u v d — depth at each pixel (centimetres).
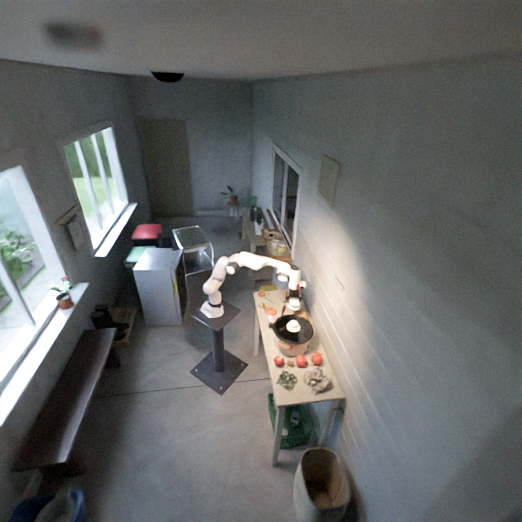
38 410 214.8
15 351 199.7
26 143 215.6
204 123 546.4
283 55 92.8
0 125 191.1
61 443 195.2
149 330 344.8
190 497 207.4
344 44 65.7
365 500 168.0
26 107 218.2
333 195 188.8
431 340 108.2
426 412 113.0
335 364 202.3
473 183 87.6
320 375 193.1
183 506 203.0
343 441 194.8
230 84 519.0
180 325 350.8
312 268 242.8
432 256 105.6
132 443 236.7
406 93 115.5
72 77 292.9
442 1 33.1
